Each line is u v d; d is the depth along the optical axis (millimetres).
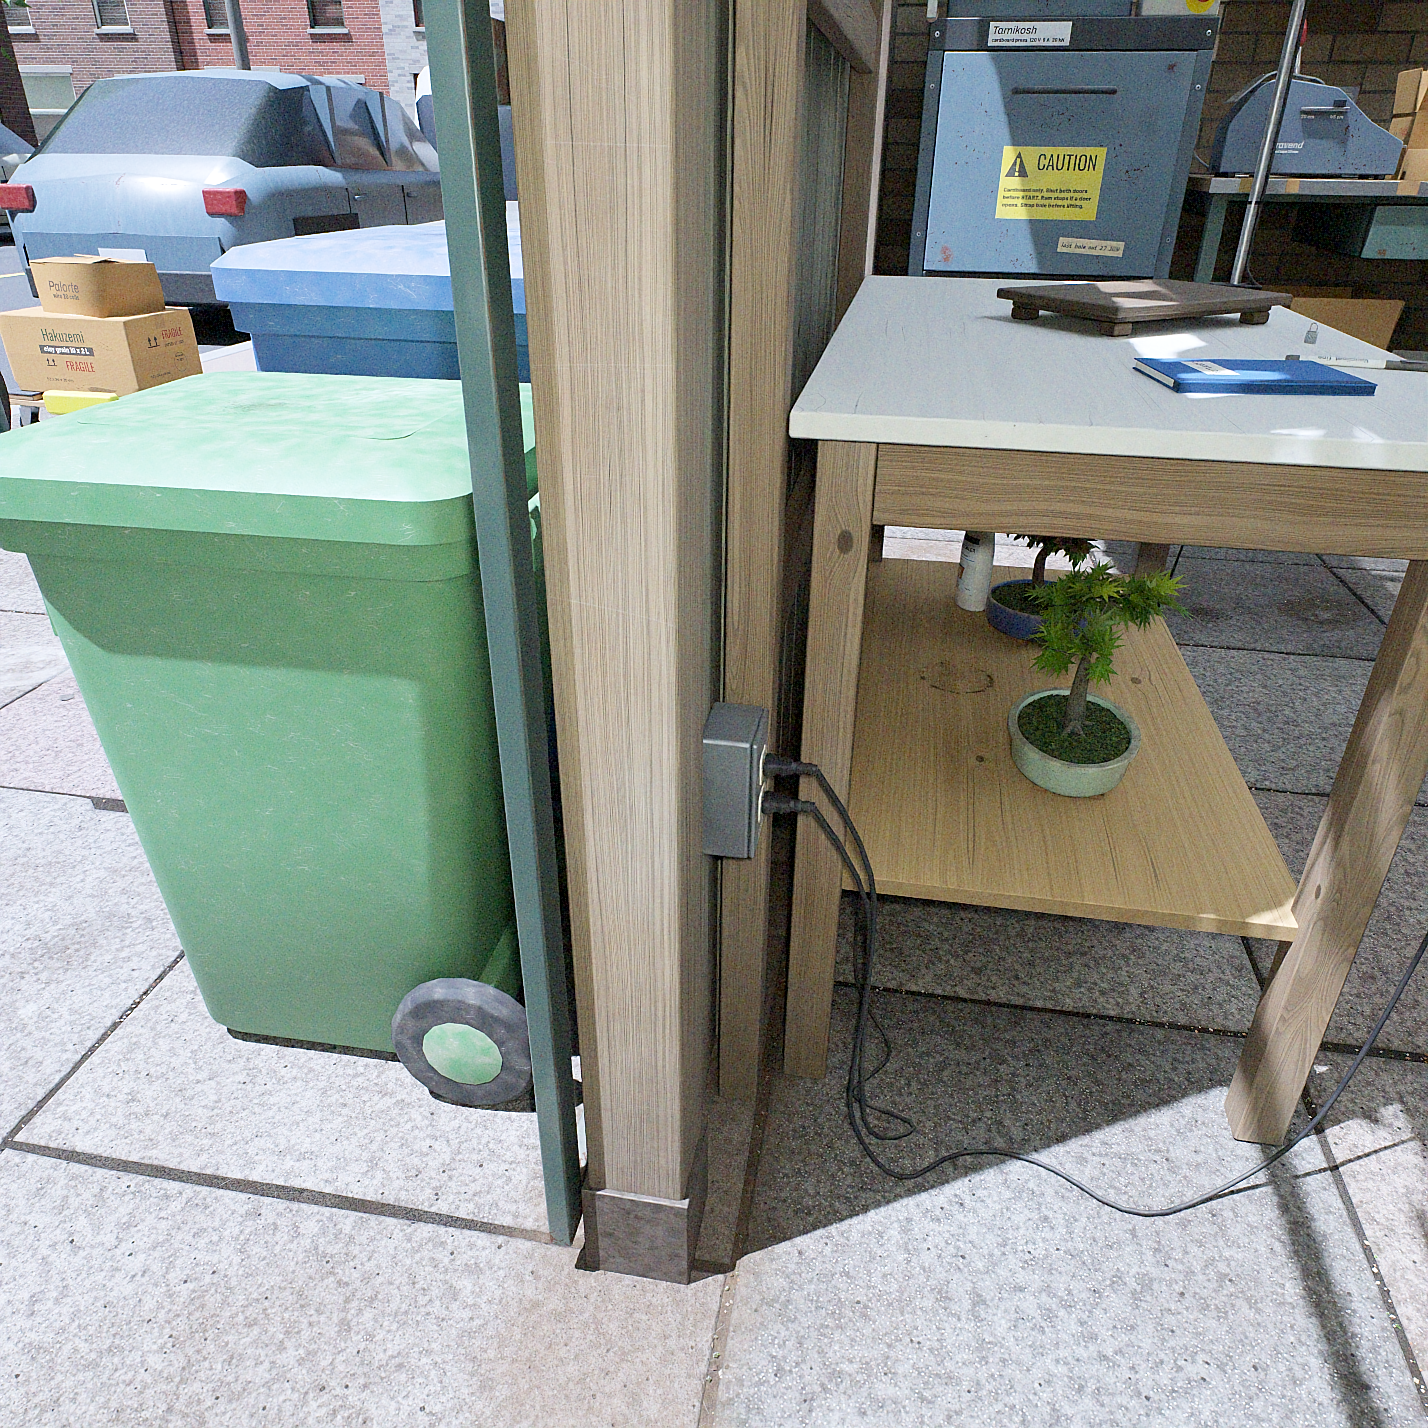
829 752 1000
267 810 1040
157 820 1072
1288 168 2670
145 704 993
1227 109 3219
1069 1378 915
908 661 1550
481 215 559
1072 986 1350
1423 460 764
